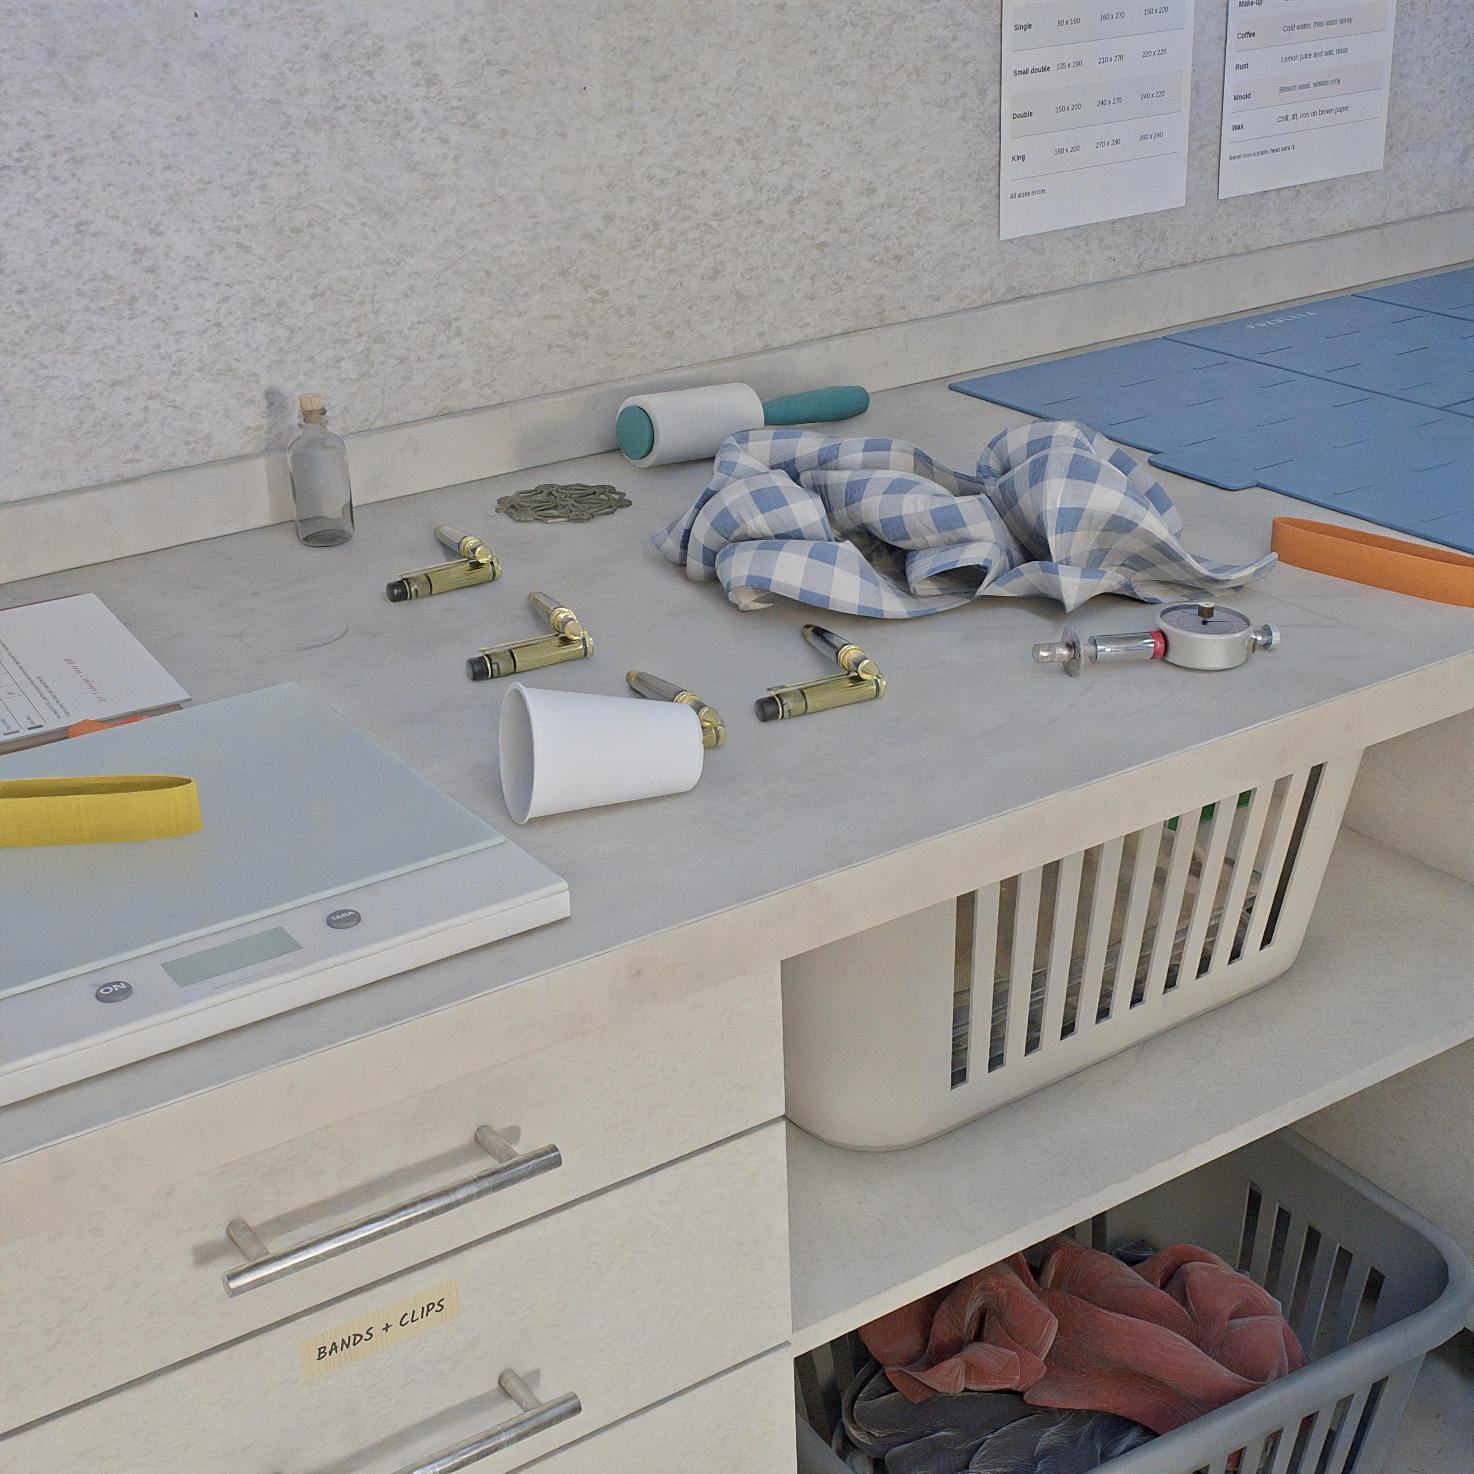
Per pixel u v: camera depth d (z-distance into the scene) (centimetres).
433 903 99.7
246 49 147.0
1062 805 113.0
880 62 174.8
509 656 129.2
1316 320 197.1
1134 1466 159.0
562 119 161.2
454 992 96.9
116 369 149.0
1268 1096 155.5
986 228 185.9
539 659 130.0
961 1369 173.7
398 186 155.9
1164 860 172.1
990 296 188.5
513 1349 115.4
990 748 118.0
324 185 152.9
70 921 98.6
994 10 179.2
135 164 145.4
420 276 159.0
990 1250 141.9
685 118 166.8
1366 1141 200.7
